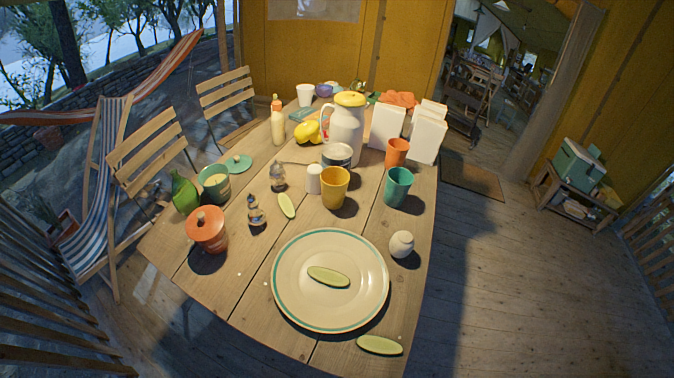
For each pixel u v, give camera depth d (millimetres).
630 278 1109
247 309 415
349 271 503
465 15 5880
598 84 1056
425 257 547
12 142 1240
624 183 1361
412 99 1116
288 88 2547
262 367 842
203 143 2072
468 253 1425
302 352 366
